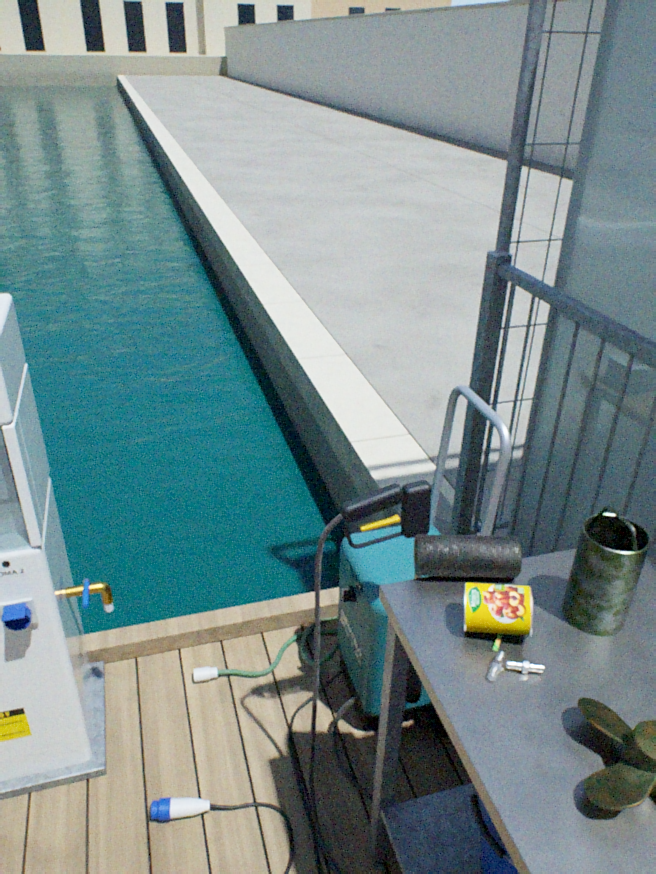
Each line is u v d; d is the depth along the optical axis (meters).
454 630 1.110
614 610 1.076
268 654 2.103
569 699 0.996
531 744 0.931
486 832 1.190
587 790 0.846
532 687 1.013
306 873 1.544
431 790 1.720
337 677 2.022
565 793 0.870
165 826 1.632
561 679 1.027
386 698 1.294
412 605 1.158
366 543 1.433
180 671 2.033
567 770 0.898
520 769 0.898
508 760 0.909
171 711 1.912
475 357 1.945
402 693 1.285
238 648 2.113
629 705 0.988
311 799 1.622
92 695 1.907
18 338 1.441
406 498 1.391
